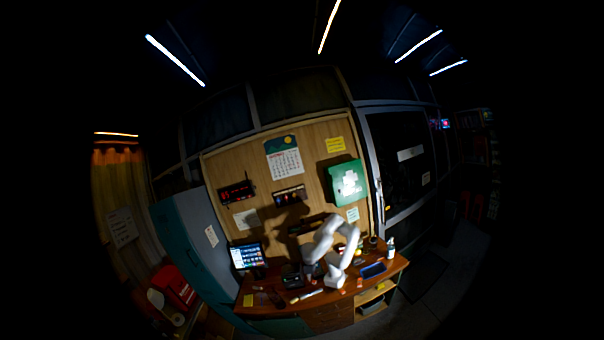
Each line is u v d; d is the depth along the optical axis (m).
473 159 0.870
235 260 0.945
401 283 1.018
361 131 1.033
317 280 0.847
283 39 0.662
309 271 0.657
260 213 1.064
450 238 0.973
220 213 1.033
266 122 1.067
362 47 0.792
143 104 0.499
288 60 0.957
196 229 0.721
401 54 0.682
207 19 0.235
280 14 0.405
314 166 1.054
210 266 0.690
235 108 1.038
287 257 1.125
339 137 1.043
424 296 0.584
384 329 0.509
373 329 0.587
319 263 0.978
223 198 0.995
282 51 0.814
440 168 3.875
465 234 0.754
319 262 0.993
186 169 0.995
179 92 0.744
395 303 0.787
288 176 1.048
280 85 1.042
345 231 0.707
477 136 0.581
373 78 1.075
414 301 0.624
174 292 0.483
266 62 0.888
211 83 0.903
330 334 0.732
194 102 0.985
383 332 0.473
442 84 1.027
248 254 0.959
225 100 1.014
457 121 1.065
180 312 0.406
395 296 0.887
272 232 1.088
